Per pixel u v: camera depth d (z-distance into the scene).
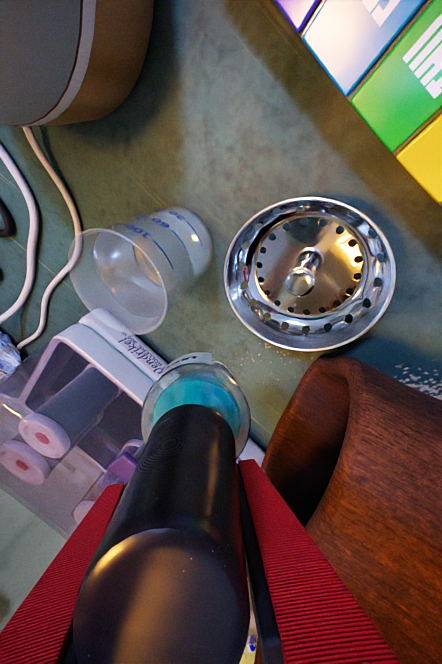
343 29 0.119
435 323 0.178
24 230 0.258
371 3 0.115
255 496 0.059
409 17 0.113
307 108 0.153
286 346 0.183
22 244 0.267
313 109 0.152
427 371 0.193
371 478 0.118
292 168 0.165
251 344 0.230
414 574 0.113
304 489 0.204
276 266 0.180
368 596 0.117
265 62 0.151
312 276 0.158
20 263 0.279
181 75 0.165
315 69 0.146
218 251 0.203
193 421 0.065
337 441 0.211
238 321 0.224
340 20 0.118
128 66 0.153
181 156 0.183
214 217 0.193
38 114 0.141
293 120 0.156
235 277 0.183
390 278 0.146
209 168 0.180
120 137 0.192
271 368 0.235
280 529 0.051
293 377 0.231
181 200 0.196
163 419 0.071
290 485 0.202
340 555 0.117
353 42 0.119
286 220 0.166
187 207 0.196
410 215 0.158
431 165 0.127
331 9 0.118
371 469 0.118
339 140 0.154
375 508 0.116
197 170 0.183
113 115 0.187
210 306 0.227
